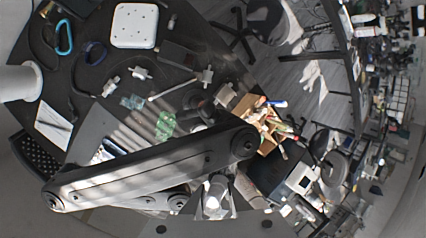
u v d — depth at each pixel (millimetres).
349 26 584
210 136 134
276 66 1341
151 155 119
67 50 232
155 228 61
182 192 175
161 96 369
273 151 507
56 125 267
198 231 60
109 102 321
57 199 84
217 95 393
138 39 280
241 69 429
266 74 1322
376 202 3571
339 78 1859
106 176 105
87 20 238
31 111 218
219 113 184
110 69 302
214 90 417
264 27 668
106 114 323
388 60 508
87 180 98
